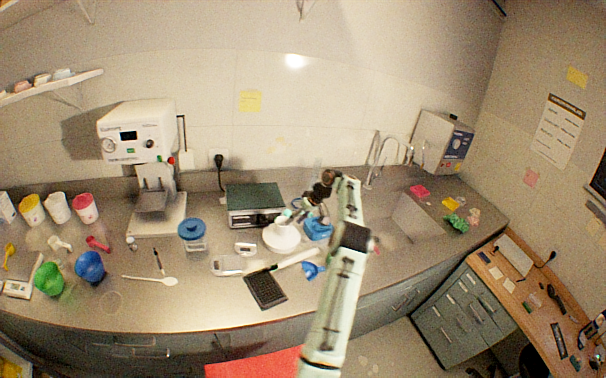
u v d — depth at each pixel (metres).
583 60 0.414
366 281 0.672
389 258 0.769
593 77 0.384
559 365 0.281
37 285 0.306
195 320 0.477
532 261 0.860
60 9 0.303
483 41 0.951
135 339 0.444
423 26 0.816
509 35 0.882
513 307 0.642
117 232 0.645
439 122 0.986
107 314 0.399
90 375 0.597
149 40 0.550
